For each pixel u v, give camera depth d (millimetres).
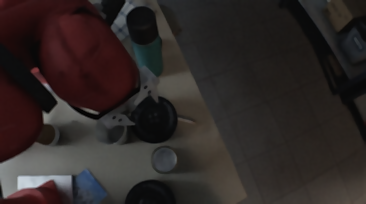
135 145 601
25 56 193
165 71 678
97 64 161
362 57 1170
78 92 165
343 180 1245
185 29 1615
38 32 177
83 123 619
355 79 1208
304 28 1650
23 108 145
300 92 1456
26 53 191
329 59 1556
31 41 184
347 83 1285
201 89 1453
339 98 1445
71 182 550
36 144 593
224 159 591
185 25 1627
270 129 1366
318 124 1378
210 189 563
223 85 1465
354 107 1422
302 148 1323
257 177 1264
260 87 1464
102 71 166
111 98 199
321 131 1361
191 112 635
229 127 1369
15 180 553
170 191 522
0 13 159
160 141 564
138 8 453
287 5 1729
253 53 1554
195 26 1625
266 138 1346
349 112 1409
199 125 622
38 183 544
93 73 162
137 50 518
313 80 1490
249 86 1466
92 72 161
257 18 1667
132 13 448
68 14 175
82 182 560
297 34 1626
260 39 1598
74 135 606
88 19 173
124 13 741
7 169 562
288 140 1342
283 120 1387
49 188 535
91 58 159
